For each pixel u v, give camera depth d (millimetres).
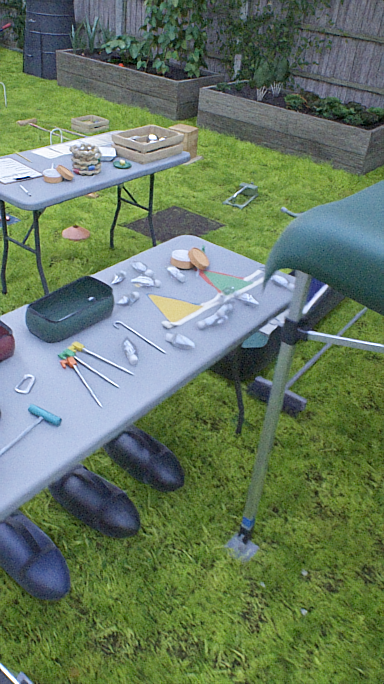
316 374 2940
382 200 1478
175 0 6209
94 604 1839
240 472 2325
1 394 1509
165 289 2031
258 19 6613
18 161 2960
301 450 2449
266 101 6194
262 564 2011
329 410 2699
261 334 3110
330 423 2611
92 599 1847
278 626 1833
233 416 2619
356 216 1329
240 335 1840
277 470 2365
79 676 1647
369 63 6102
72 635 1738
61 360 1649
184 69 7266
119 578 1917
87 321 1763
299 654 1760
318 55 6393
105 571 1937
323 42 6307
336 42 6221
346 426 2609
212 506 2160
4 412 1455
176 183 4939
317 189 5161
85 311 1752
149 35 6517
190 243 2354
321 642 1792
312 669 1733
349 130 5447
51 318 1810
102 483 2030
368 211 1388
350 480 2359
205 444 2440
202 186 5010
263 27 6586
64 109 6614
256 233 4297
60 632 1741
